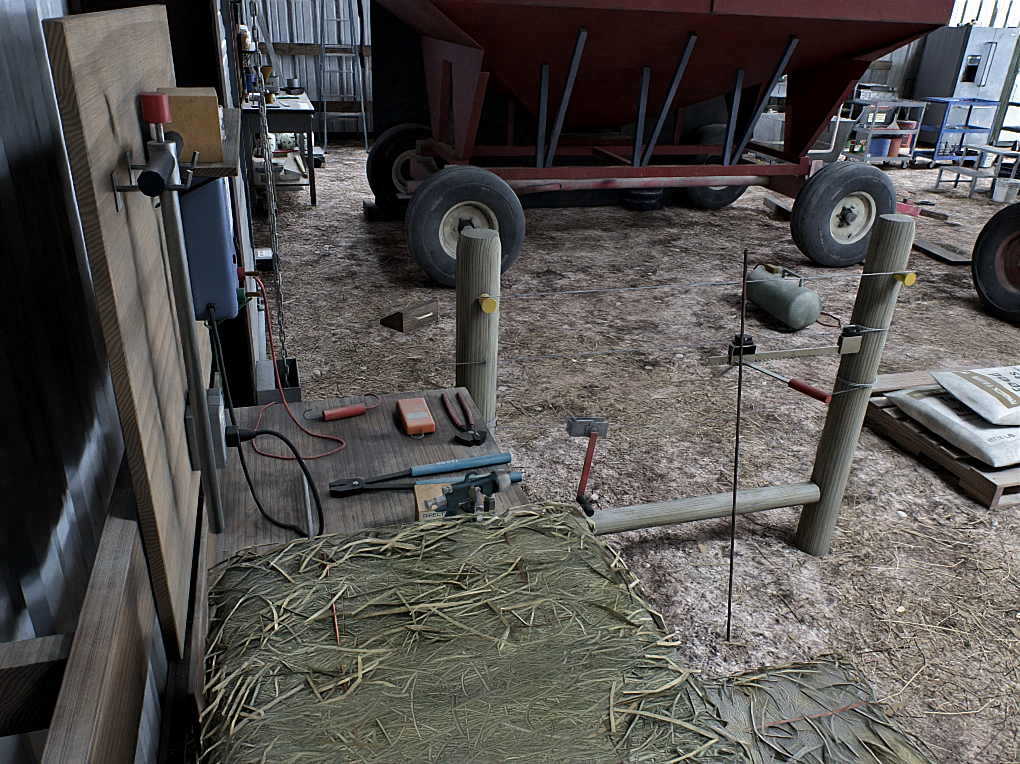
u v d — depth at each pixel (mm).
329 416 1862
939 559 2886
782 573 2776
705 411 3880
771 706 1169
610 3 4704
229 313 1464
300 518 1523
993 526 3090
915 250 6791
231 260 1432
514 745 660
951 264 6407
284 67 10273
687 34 5197
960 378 3512
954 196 8985
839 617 2583
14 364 1145
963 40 11721
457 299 2088
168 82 1447
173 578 992
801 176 6454
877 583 2748
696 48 5450
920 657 2436
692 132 7707
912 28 5424
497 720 683
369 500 1587
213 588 864
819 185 5889
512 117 6506
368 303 5055
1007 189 8701
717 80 6132
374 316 4853
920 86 12552
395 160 6790
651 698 718
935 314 5317
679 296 5433
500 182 5107
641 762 654
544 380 4125
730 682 1221
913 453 3551
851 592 2699
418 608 807
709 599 2637
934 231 7441
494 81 6132
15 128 1250
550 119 6747
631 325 4896
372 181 6801
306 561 866
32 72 1405
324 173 8697
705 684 1204
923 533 3028
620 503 3127
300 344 4417
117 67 923
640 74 5858
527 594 831
